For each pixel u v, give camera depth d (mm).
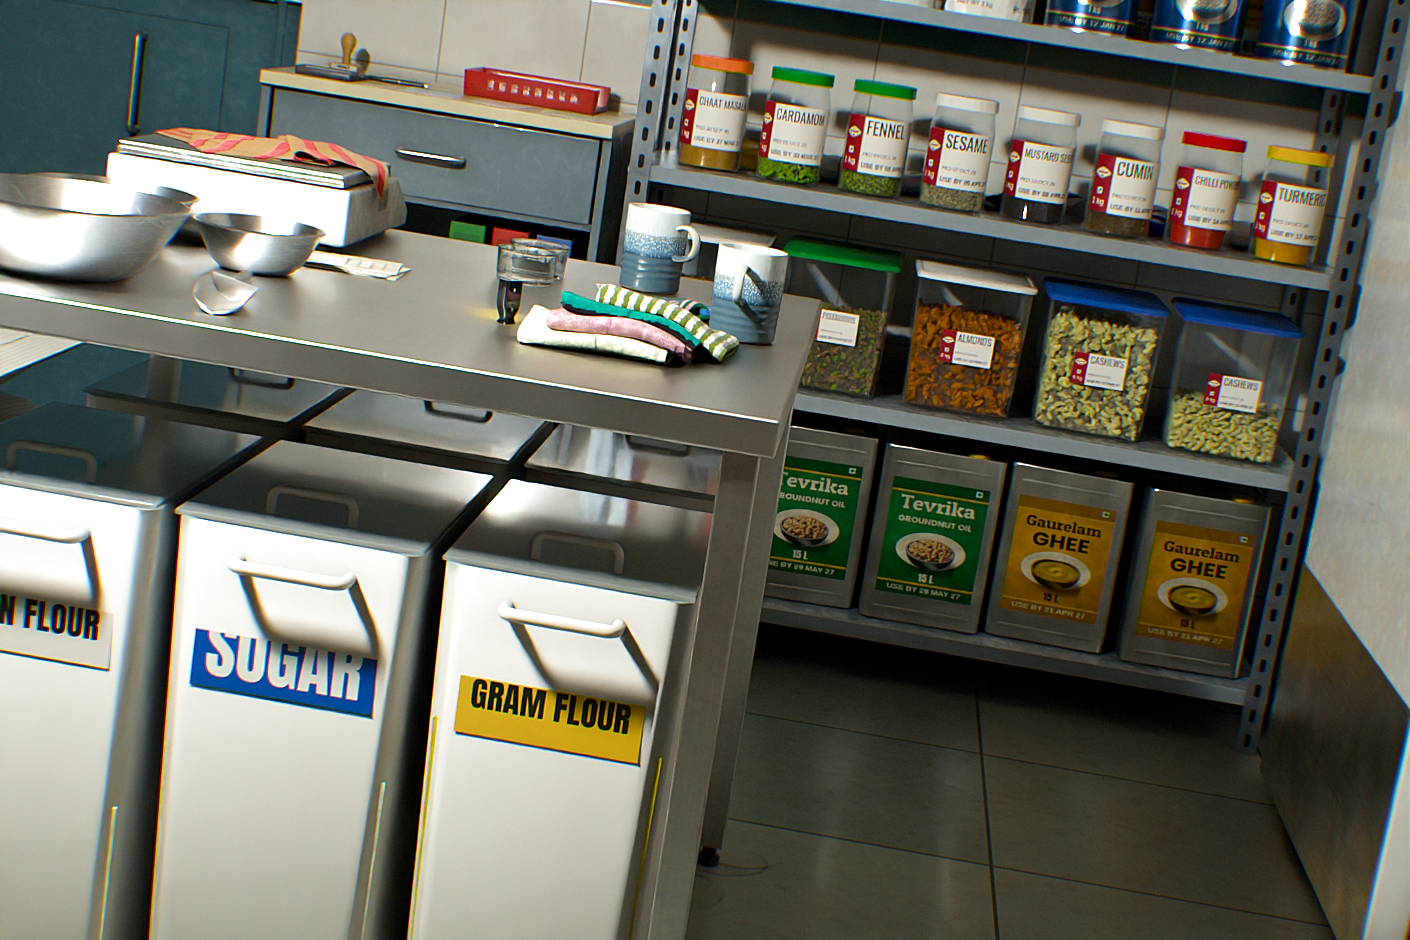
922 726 4165
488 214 4281
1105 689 4594
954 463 4319
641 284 3000
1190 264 4153
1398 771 3199
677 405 2248
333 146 3043
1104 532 4333
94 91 4810
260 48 4764
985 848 3593
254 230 2726
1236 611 4325
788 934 3143
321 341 2281
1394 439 3545
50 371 4937
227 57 4774
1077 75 4552
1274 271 4141
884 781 3833
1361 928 3253
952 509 4336
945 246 4641
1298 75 4072
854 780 3815
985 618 4409
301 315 2415
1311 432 4186
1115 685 4634
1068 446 4237
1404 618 3305
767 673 4342
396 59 4672
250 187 2877
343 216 2873
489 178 4261
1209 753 4275
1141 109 4553
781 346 2724
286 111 4272
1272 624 4261
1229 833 3844
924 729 4149
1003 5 4184
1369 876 3256
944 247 4641
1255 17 4380
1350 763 3478
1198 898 3522
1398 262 3718
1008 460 4713
